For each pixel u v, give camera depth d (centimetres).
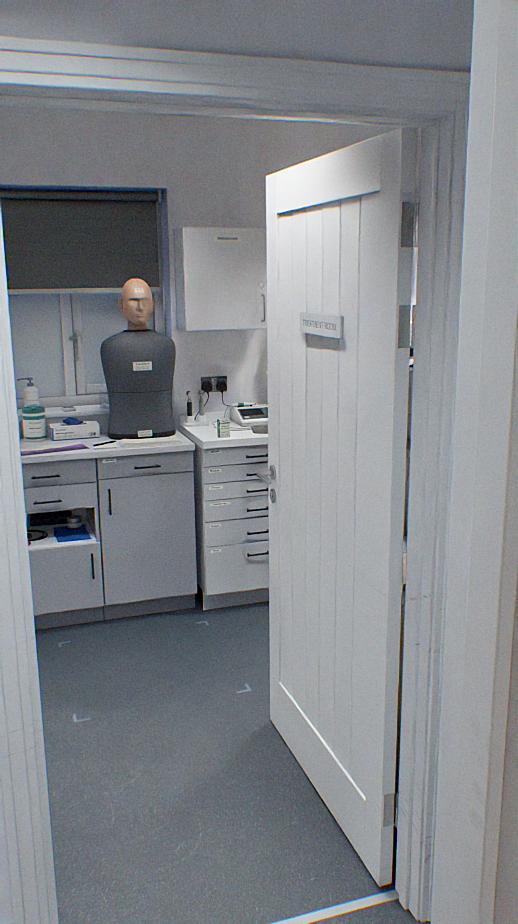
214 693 326.2
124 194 398.4
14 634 157.6
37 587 376.1
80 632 383.4
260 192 413.9
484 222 47.6
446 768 57.3
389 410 192.1
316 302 230.8
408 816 207.6
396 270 183.1
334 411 225.0
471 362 50.1
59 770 276.4
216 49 147.4
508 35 42.3
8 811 164.9
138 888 222.8
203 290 394.4
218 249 392.3
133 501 381.9
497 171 44.1
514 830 49.9
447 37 161.0
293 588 270.1
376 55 157.2
